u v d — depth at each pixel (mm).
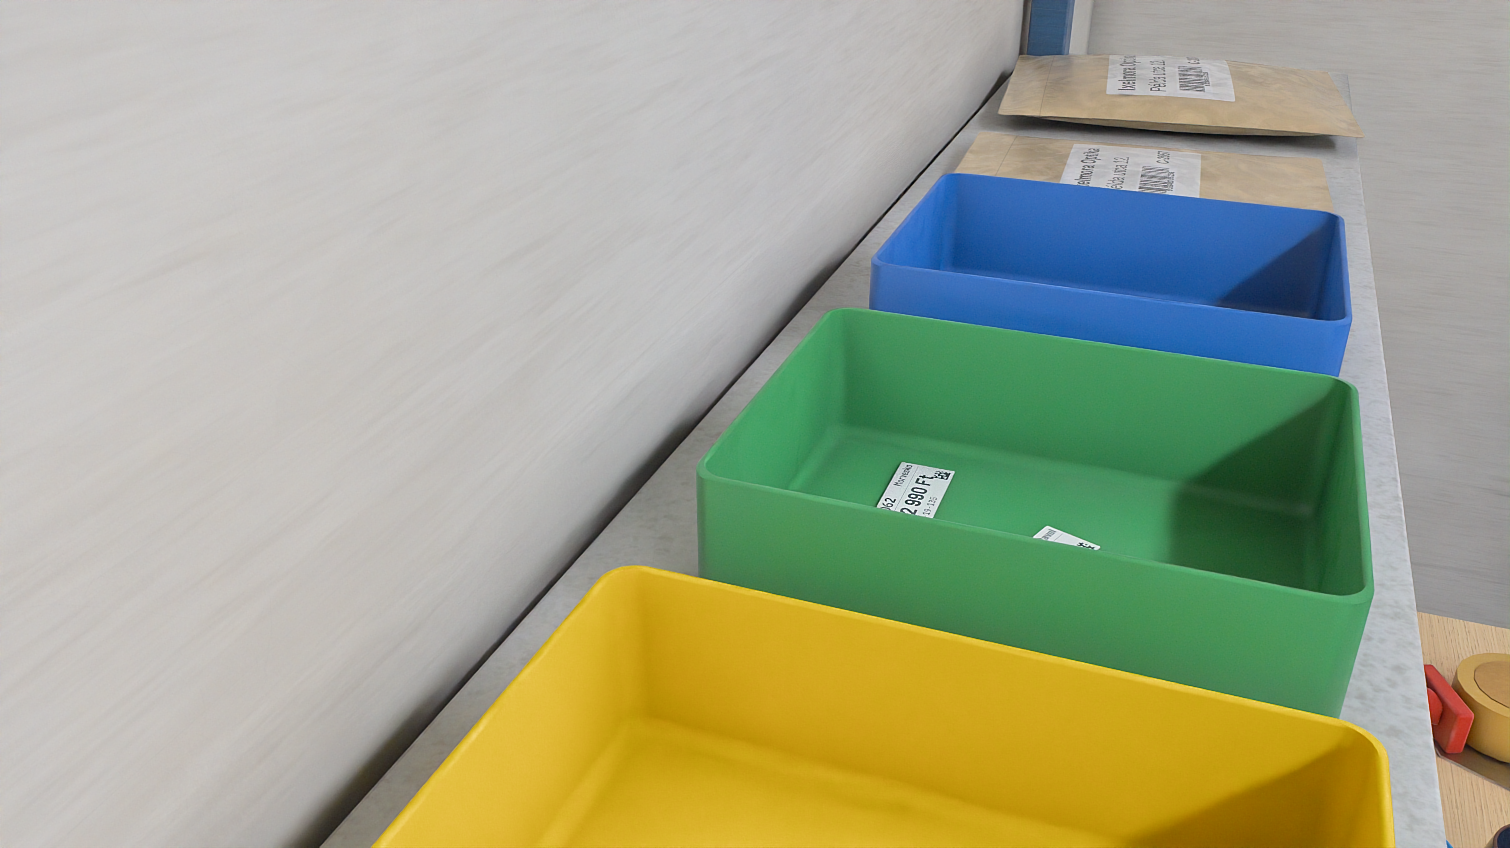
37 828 264
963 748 342
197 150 274
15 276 238
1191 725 313
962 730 340
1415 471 1842
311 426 326
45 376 248
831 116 697
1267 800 315
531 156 405
